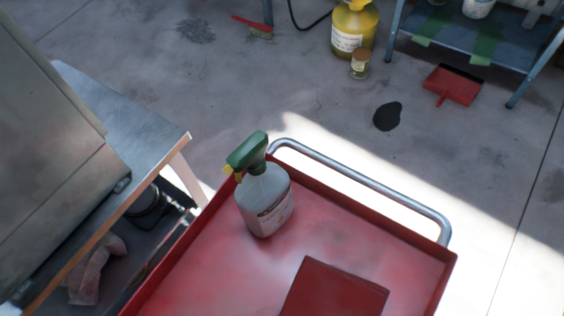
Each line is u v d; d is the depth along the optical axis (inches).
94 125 27.47
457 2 75.21
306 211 29.67
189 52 85.55
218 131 73.28
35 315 41.50
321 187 29.22
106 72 84.12
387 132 70.23
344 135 70.60
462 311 53.49
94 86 38.36
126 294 53.56
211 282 27.34
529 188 62.39
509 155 65.84
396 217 61.45
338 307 25.61
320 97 75.83
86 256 41.58
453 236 59.14
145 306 26.81
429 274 26.51
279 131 72.19
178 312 26.43
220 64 82.82
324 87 77.14
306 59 81.68
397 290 26.11
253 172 22.13
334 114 73.34
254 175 22.46
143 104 78.36
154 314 26.48
